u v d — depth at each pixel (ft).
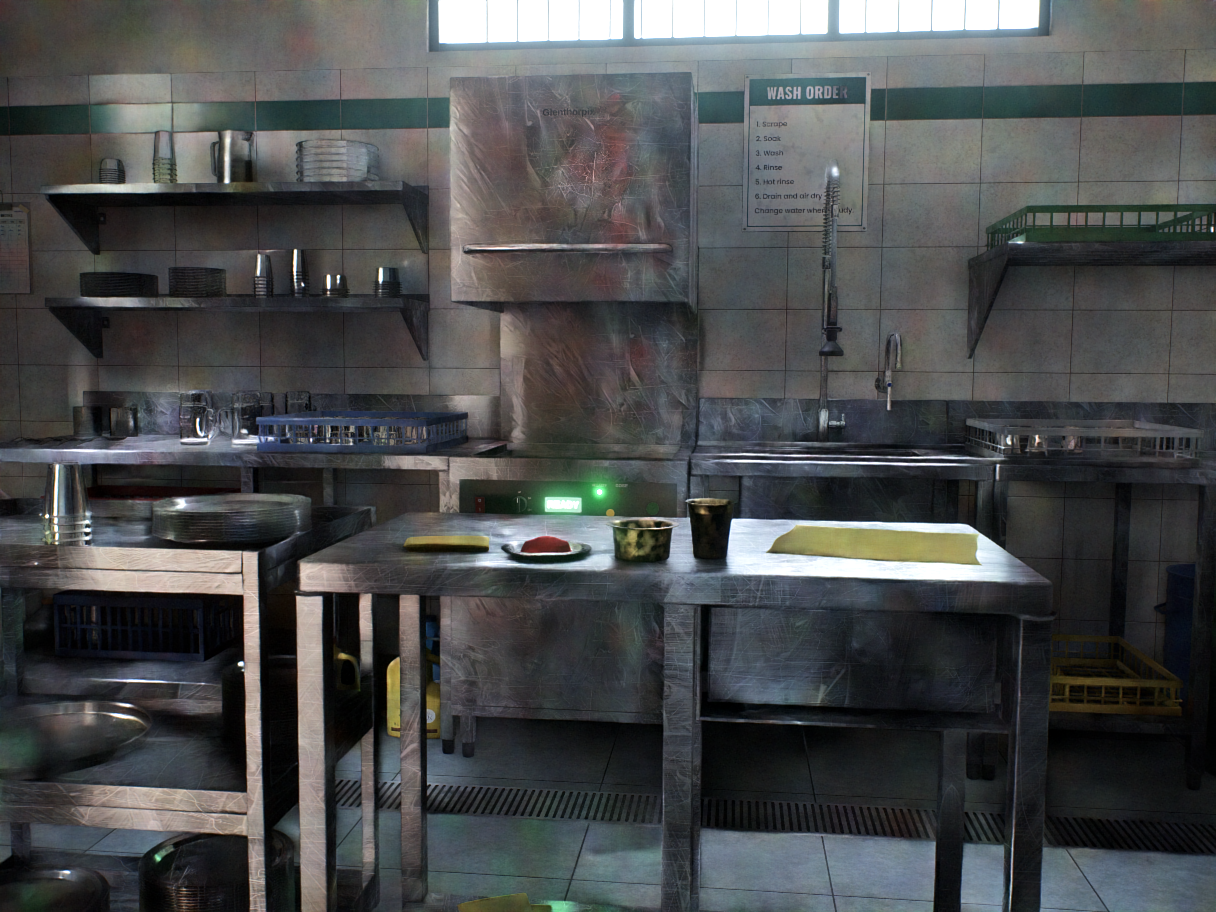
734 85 11.787
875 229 11.747
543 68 12.001
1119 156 11.410
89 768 5.421
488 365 12.345
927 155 11.624
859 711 4.801
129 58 12.534
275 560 4.961
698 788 6.120
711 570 4.580
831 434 11.900
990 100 11.507
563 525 5.825
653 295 9.704
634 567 4.635
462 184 9.813
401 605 6.226
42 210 12.787
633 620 9.976
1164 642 11.314
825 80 11.636
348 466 10.226
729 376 12.052
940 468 9.620
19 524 6.163
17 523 6.201
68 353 12.899
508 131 9.727
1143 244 9.847
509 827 8.809
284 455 10.288
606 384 11.999
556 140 9.686
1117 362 11.582
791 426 11.941
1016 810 4.469
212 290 11.948
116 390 12.870
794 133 11.718
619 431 12.026
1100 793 9.603
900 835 8.710
